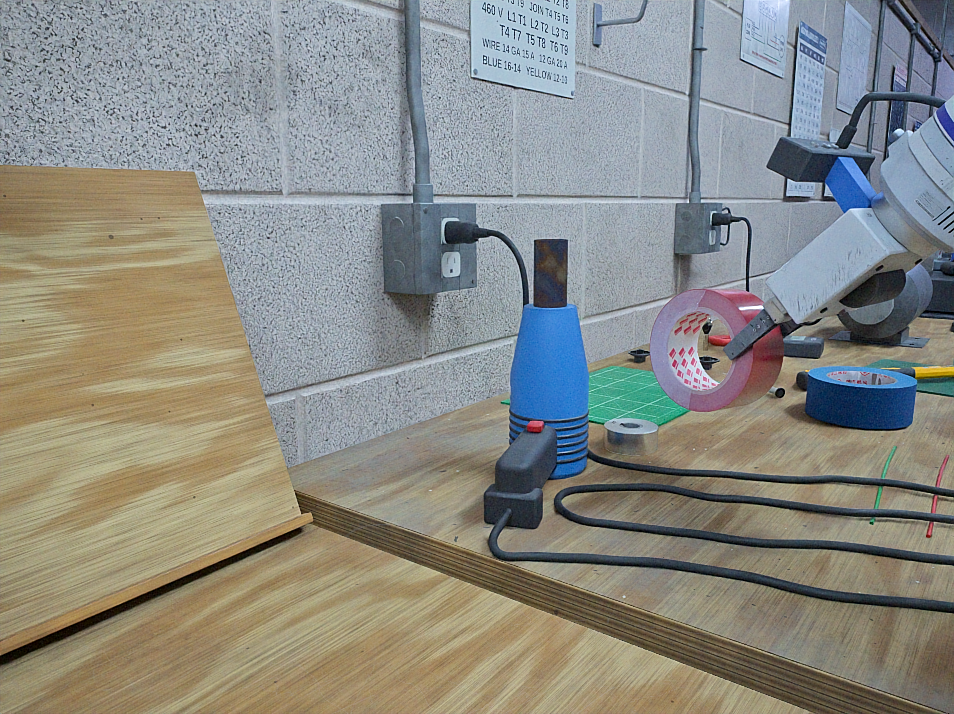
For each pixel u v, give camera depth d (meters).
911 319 1.362
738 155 1.776
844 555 0.575
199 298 0.611
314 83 0.760
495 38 0.981
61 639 0.471
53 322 0.521
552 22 1.082
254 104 0.706
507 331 1.090
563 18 1.103
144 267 0.582
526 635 0.471
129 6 0.603
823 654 0.449
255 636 0.472
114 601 0.491
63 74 0.570
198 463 0.574
